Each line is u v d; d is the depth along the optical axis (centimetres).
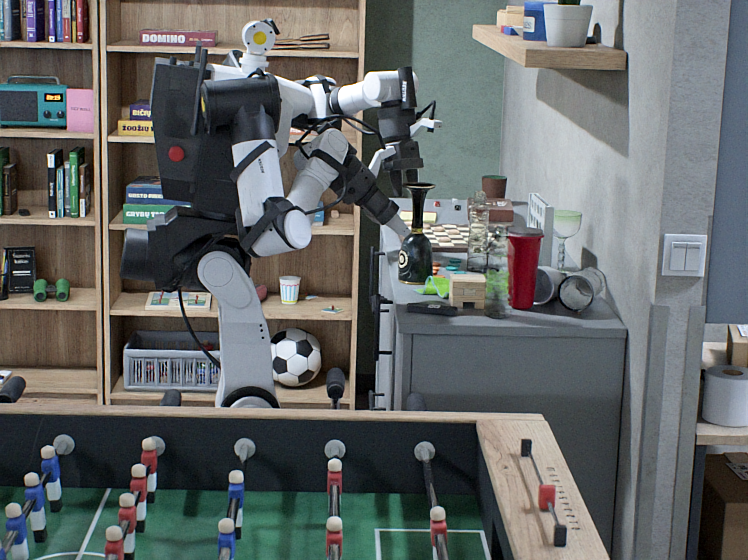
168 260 303.4
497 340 293.0
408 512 223.1
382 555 206.5
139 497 205.5
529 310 305.0
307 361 509.7
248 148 278.2
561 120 386.2
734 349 319.8
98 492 227.5
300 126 335.9
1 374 518.4
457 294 304.3
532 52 298.9
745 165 266.9
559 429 297.7
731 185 267.7
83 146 518.5
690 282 269.7
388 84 321.7
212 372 506.6
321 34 489.1
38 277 529.0
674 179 265.2
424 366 293.9
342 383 261.3
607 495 301.3
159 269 304.4
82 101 492.4
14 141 517.5
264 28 296.8
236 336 310.2
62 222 496.7
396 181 323.9
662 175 266.0
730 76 263.1
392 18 513.2
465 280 304.9
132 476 229.1
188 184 297.6
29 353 535.4
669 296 270.2
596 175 332.9
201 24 509.8
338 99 337.9
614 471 300.1
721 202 268.4
